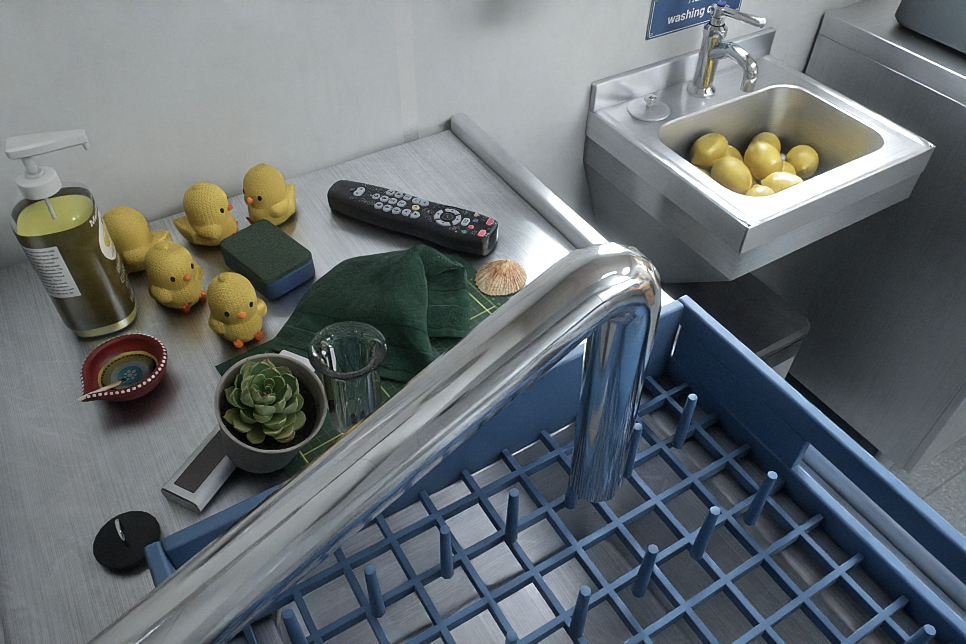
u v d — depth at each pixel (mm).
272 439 634
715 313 1426
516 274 850
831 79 1421
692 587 781
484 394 212
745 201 1052
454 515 643
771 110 1313
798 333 1397
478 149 1031
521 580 592
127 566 604
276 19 865
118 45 794
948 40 1264
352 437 215
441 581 784
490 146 1015
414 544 701
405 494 638
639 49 1201
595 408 266
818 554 613
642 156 1148
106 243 740
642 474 784
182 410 725
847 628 589
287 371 638
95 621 582
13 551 622
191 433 707
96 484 667
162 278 782
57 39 760
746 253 1055
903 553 630
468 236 873
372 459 210
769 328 1400
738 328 1399
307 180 993
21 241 695
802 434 621
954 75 1225
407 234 916
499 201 965
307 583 589
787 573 630
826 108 1256
